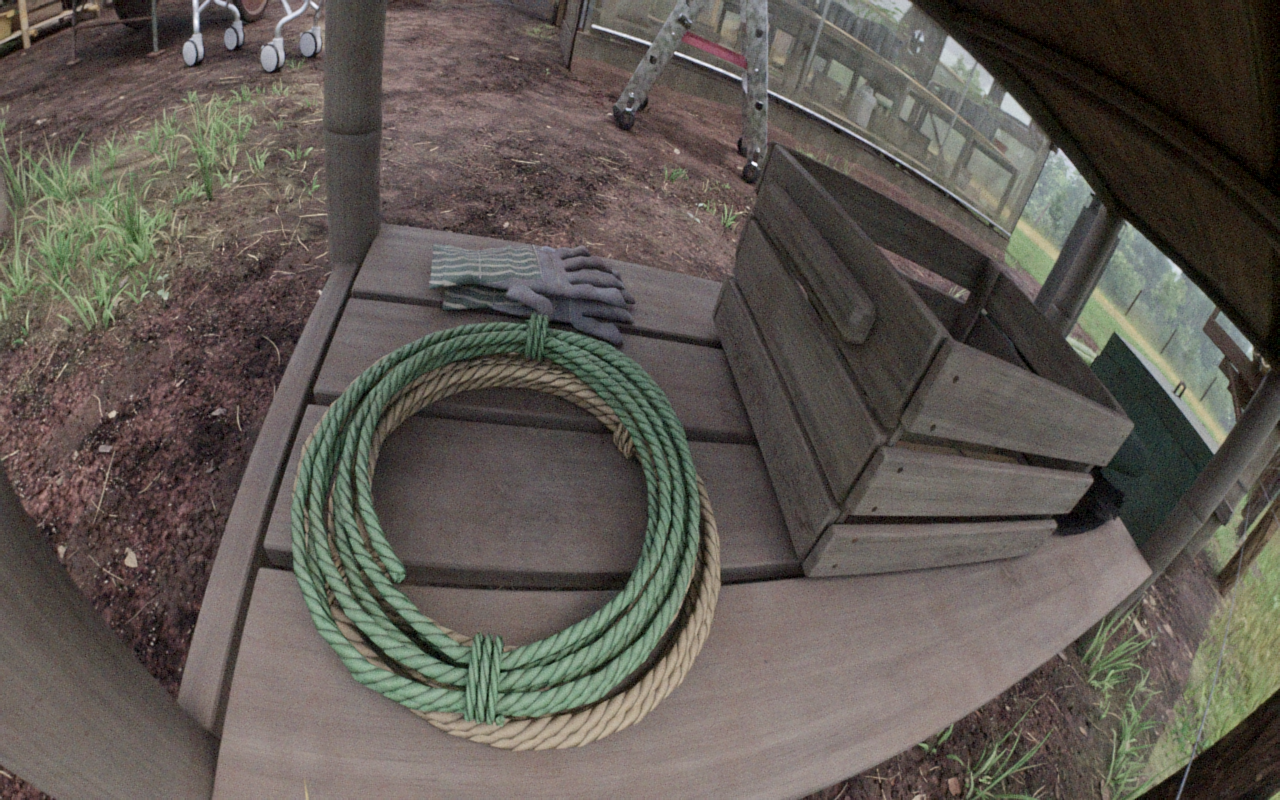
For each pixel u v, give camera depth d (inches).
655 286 23.70
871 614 14.02
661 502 12.18
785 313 16.13
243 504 10.78
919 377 10.25
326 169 17.09
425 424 13.86
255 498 11.06
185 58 53.77
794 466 14.82
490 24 128.50
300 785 6.87
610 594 12.15
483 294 18.43
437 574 11.36
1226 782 9.35
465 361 14.49
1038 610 16.35
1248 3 3.06
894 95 207.88
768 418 16.64
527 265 18.96
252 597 8.74
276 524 10.10
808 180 15.16
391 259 18.81
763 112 73.09
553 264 19.65
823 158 125.23
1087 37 10.01
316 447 9.87
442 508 12.23
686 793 9.26
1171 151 9.70
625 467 15.26
